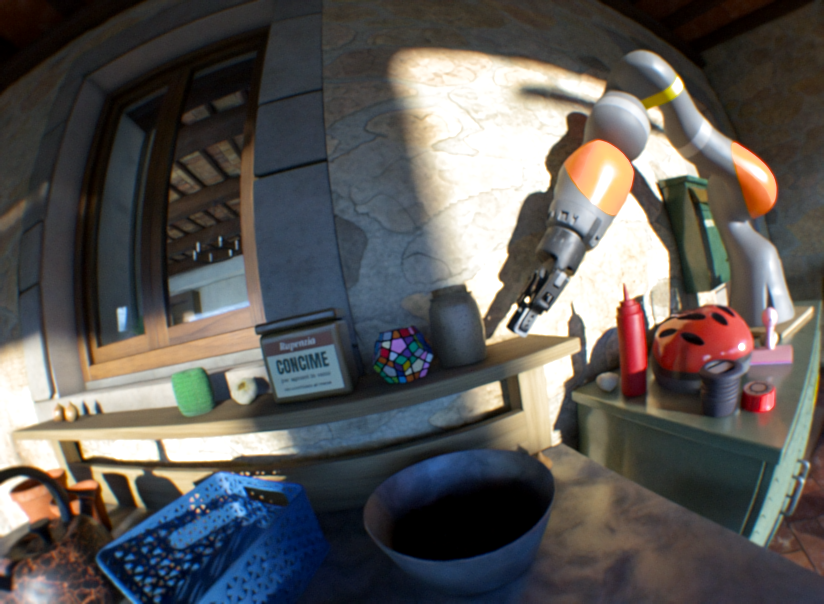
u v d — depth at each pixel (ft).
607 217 1.306
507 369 1.236
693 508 0.780
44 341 0.971
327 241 1.656
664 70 1.079
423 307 1.757
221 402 1.343
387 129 1.748
